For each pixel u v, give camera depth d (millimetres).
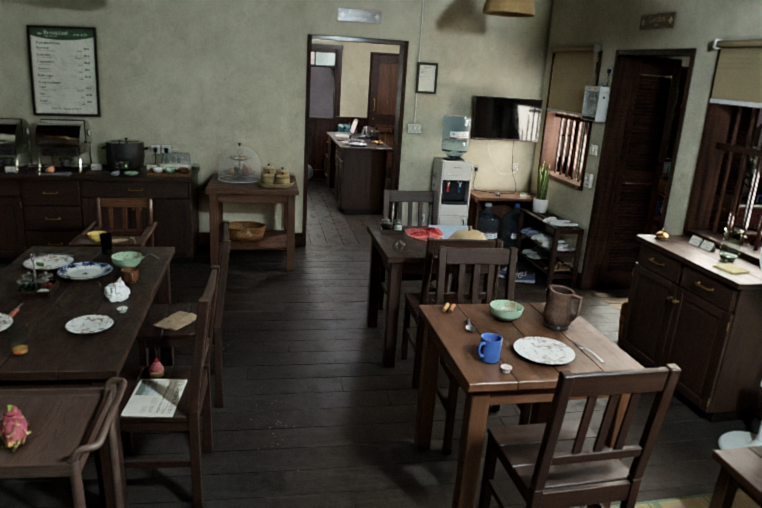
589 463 2172
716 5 3695
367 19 5626
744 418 3353
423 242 3856
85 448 1570
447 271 3301
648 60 4855
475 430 2215
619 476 2104
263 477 2674
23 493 2446
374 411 3261
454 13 5758
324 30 5593
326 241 6408
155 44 5363
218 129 5690
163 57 5409
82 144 5189
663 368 1880
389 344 3707
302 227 6127
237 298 4709
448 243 3224
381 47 9628
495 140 6221
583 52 5307
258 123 5741
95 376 2043
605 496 2063
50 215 5044
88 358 2116
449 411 2844
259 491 2582
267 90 5665
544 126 6078
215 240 5211
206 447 2805
